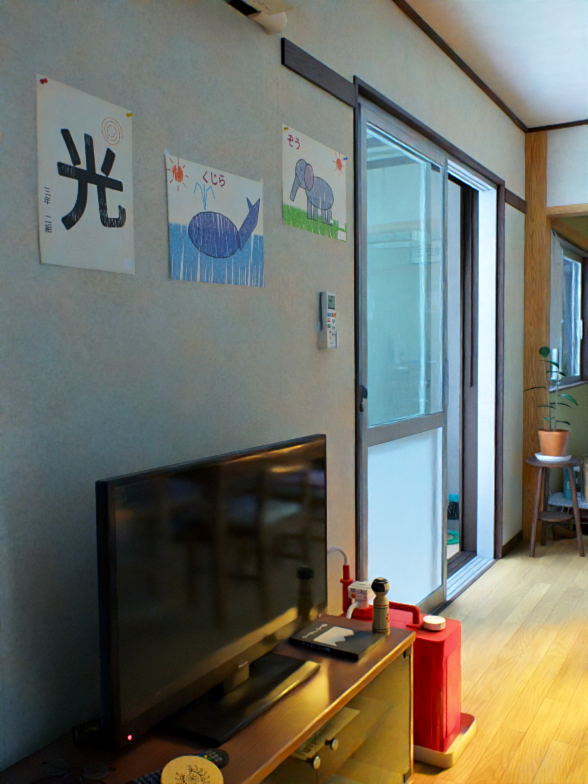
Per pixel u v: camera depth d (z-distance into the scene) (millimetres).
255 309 1928
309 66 2115
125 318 1520
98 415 1461
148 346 1581
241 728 1375
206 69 1729
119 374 1508
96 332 1452
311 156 2156
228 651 1467
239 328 1868
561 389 5300
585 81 3512
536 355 4320
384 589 1810
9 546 1288
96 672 1472
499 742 2152
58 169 1359
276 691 1506
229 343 1833
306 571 1730
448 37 3002
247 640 1524
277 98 1996
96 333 1452
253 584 1539
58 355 1371
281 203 2025
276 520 1611
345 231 2347
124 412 1523
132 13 1515
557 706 2364
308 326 2168
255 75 1903
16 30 1274
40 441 1340
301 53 2075
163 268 1616
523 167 4267
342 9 2306
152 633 1273
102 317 1464
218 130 1774
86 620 1446
